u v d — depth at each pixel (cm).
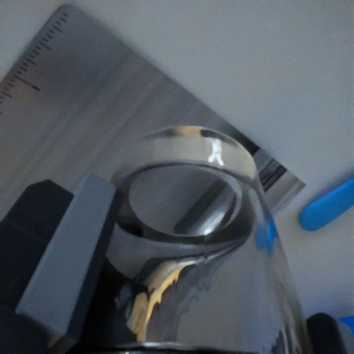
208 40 14.4
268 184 16.2
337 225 24.2
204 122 16.1
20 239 5.3
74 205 6.0
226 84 15.7
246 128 17.3
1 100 12.5
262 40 15.2
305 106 17.9
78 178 15.2
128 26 13.0
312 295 27.9
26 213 5.9
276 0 14.5
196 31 14.0
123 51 13.3
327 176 21.2
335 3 15.6
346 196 21.7
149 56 13.8
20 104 12.8
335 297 29.7
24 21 11.6
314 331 8.4
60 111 13.5
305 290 27.0
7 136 13.2
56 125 13.7
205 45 14.4
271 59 15.9
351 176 22.1
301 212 21.7
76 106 13.7
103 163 15.3
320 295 28.4
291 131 18.4
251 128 17.4
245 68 15.6
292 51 16.1
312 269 25.8
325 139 19.6
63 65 12.7
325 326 8.3
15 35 11.7
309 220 21.8
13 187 14.3
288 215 21.6
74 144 14.4
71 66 12.8
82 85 13.3
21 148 13.6
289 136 18.5
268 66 16.0
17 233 5.4
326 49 16.7
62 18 11.9
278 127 18.0
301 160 19.7
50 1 11.6
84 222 5.8
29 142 13.6
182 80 14.9
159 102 14.8
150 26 13.3
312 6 15.2
